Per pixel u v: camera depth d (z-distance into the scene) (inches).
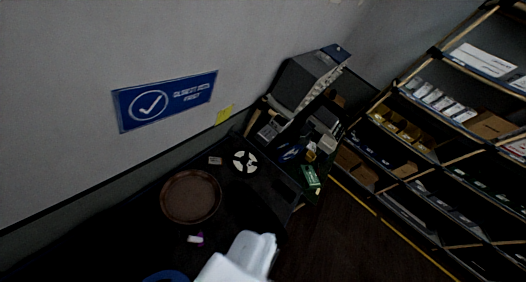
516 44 71.05
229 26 17.47
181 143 25.44
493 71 63.75
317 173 47.03
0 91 9.79
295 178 43.76
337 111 77.68
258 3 18.71
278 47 29.37
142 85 14.30
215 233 25.53
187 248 23.26
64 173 15.09
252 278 7.40
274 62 32.24
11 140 11.39
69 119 12.46
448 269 99.01
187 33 14.43
